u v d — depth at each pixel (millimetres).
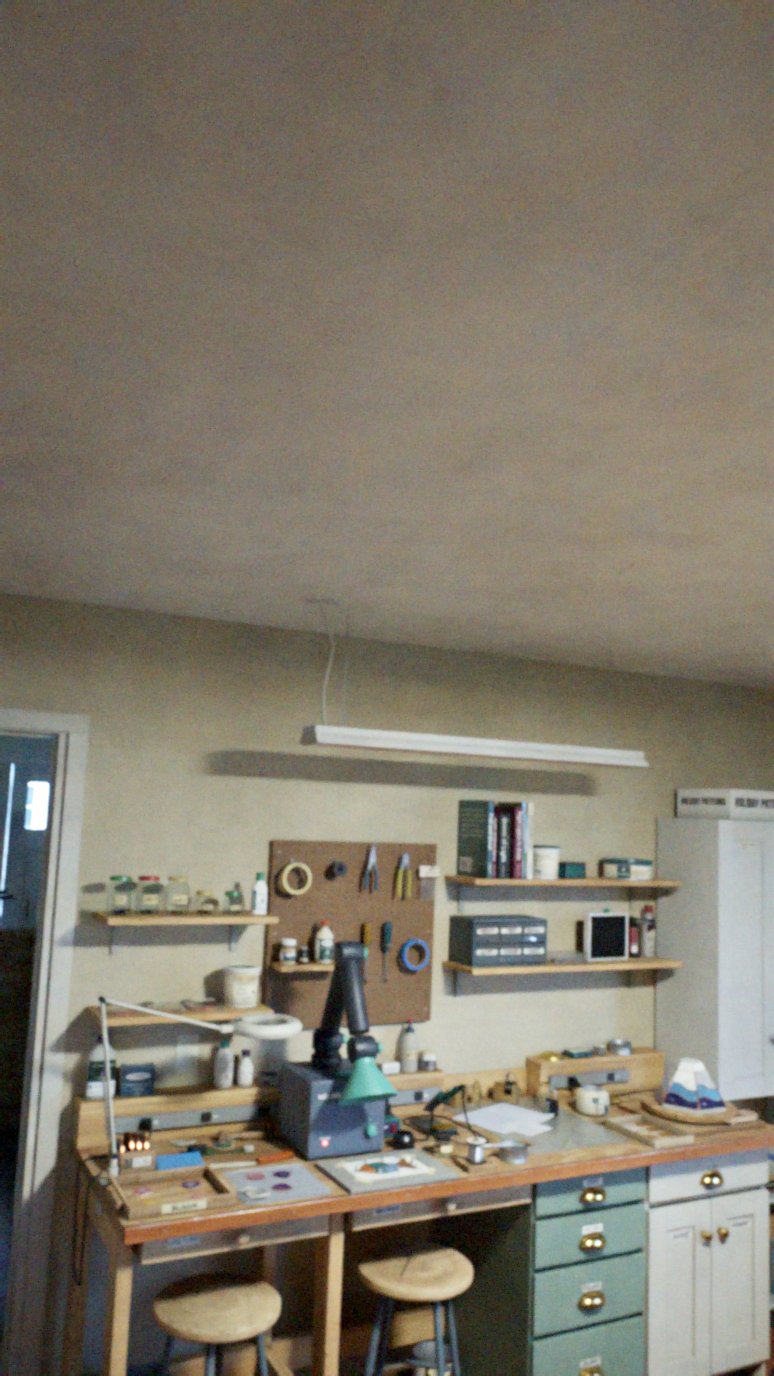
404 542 2298
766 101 858
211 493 1997
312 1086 2900
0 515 2214
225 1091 3118
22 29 812
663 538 2180
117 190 1020
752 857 3872
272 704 3409
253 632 3401
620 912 3872
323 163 964
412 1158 2862
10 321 1310
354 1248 3368
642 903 4042
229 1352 3026
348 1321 3337
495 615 3085
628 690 4107
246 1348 3051
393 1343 3260
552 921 3840
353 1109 2949
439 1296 2764
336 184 996
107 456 1807
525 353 1340
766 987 3834
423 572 2576
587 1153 3057
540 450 1690
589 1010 3881
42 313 1285
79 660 3135
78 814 3079
